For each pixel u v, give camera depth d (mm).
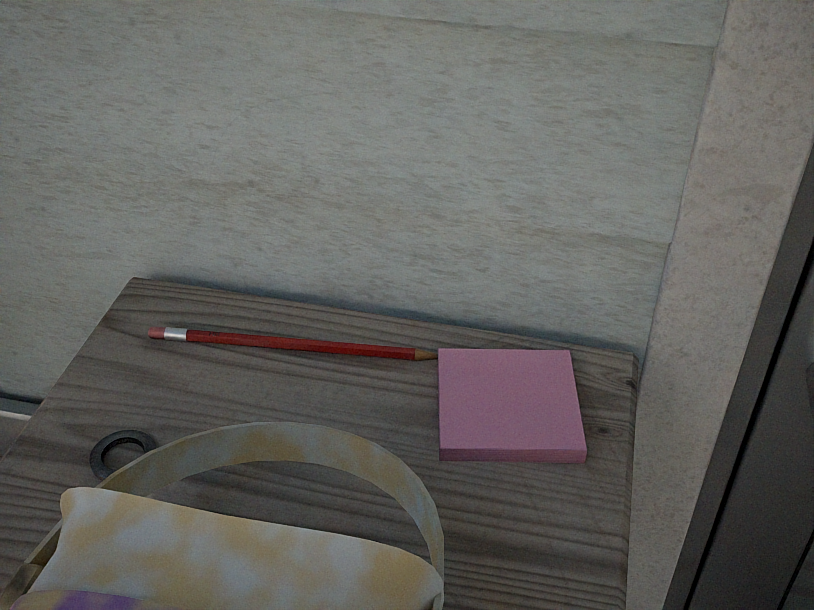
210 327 575
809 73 444
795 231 518
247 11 505
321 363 551
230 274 620
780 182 482
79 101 559
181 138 557
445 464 494
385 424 515
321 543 352
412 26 489
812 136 463
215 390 535
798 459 625
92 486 483
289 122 535
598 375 545
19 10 534
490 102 502
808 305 547
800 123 460
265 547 350
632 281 557
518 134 509
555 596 435
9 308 698
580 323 581
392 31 493
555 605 431
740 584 719
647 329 572
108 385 537
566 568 446
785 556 688
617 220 524
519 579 442
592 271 559
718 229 507
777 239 503
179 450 461
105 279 646
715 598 737
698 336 556
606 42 472
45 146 582
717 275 526
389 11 475
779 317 557
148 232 616
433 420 518
